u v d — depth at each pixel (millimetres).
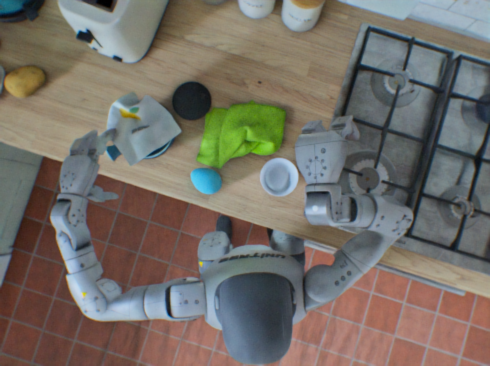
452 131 999
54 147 1005
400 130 1000
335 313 1872
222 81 1014
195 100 1001
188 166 1001
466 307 1872
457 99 1004
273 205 995
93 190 867
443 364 1858
